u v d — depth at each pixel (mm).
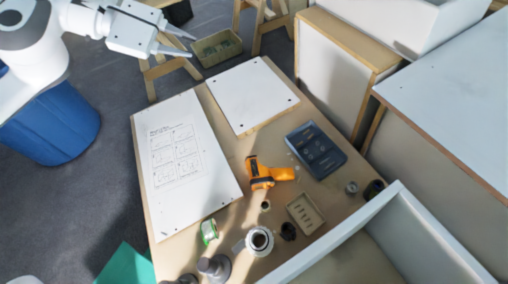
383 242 553
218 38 2279
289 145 827
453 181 518
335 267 568
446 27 564
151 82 1743
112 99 1933
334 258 582
